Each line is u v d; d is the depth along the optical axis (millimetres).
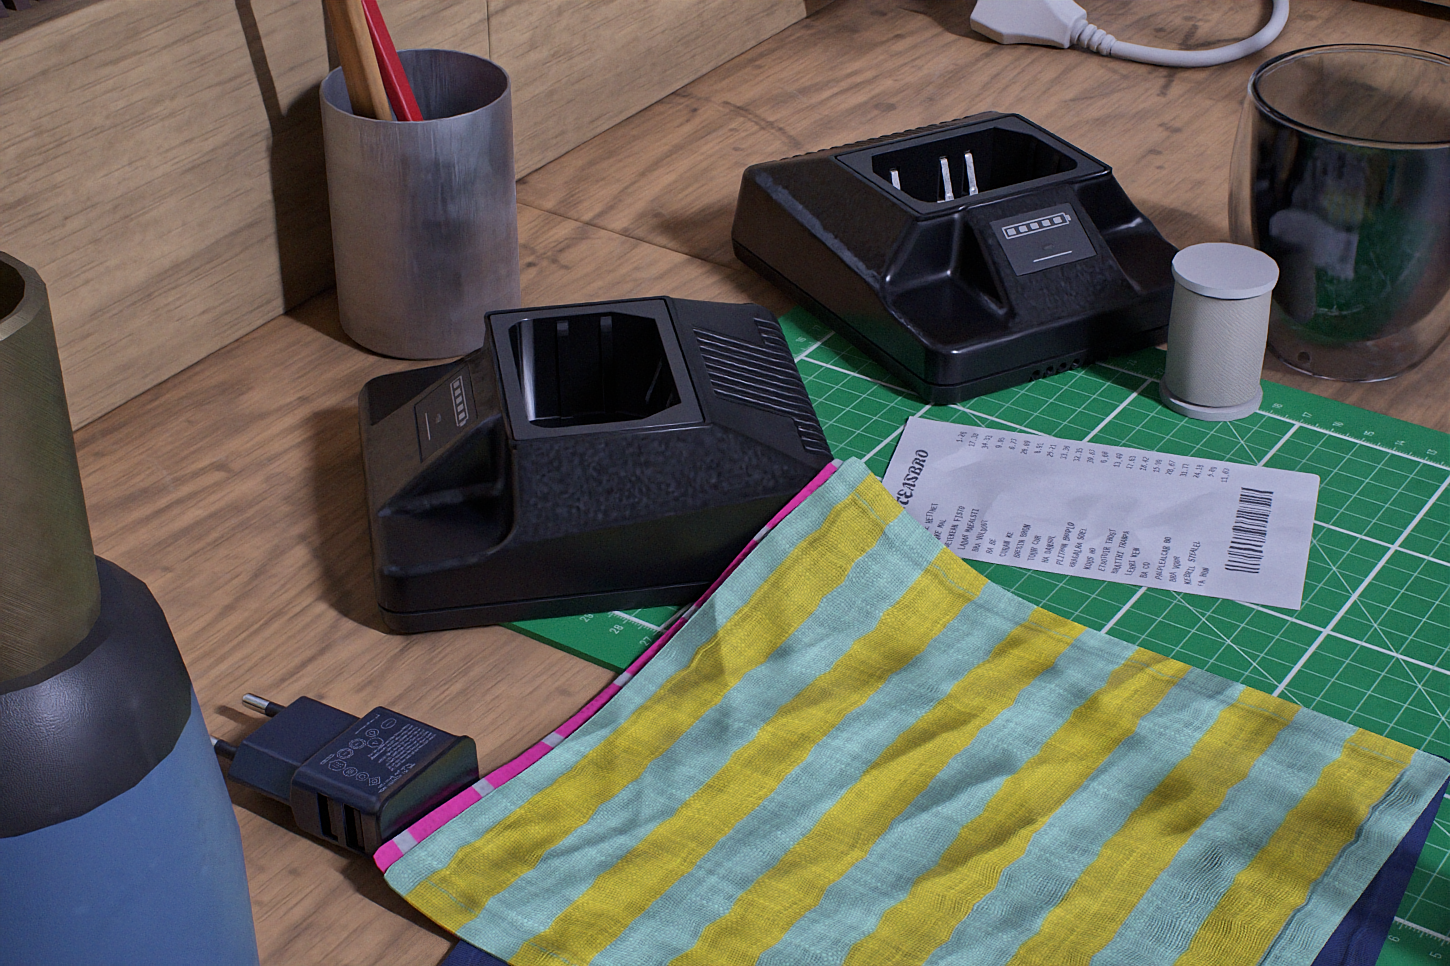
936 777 621
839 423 774
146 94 754
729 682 654
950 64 1026
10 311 396
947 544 715
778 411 707
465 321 806
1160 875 590
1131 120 978
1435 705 652
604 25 944
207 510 735
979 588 686
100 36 731
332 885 594
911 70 1020
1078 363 800
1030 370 790
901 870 594
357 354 816
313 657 673
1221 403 774
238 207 803
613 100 964
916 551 687
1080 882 589
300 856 603
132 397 789
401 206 780
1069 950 571
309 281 844
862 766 625
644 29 967
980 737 634
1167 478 746
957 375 774
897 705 646
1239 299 755
